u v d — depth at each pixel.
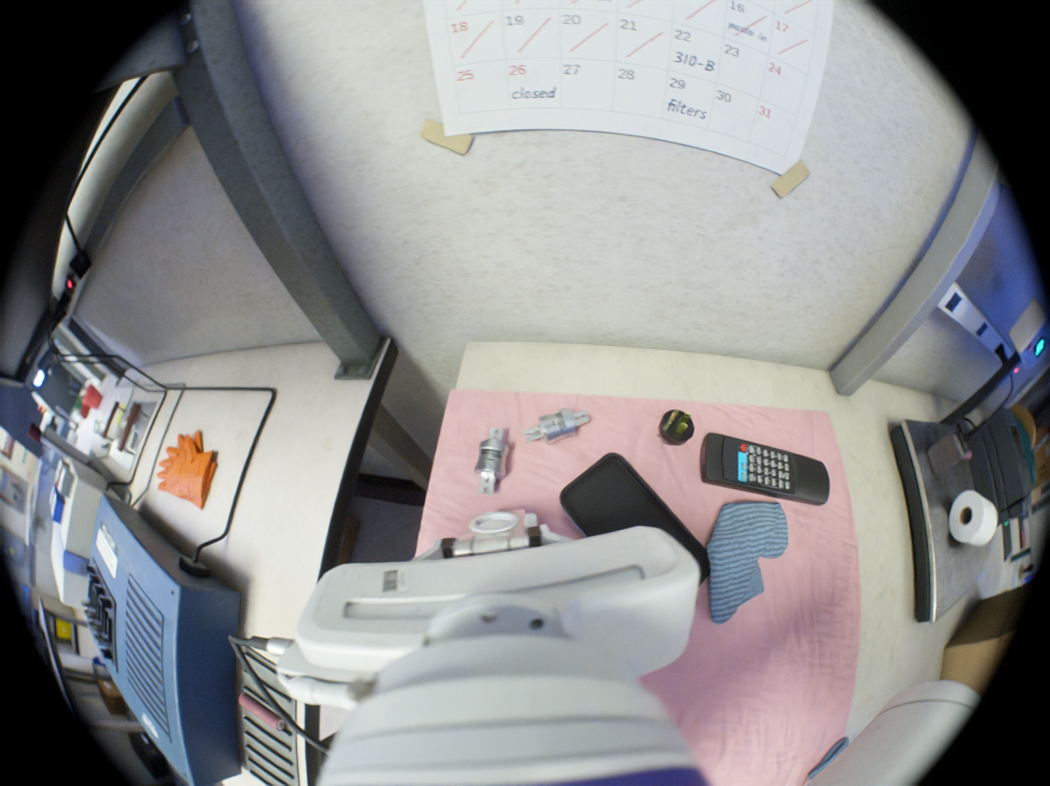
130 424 0.342
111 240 0.157
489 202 0.241
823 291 0.243
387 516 0.980
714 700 0.174
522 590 0.130
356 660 0.089
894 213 0.120
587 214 0.243
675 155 0.178
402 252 0.293
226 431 0.358
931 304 0.131
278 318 0.386
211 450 0.328
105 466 0.350
